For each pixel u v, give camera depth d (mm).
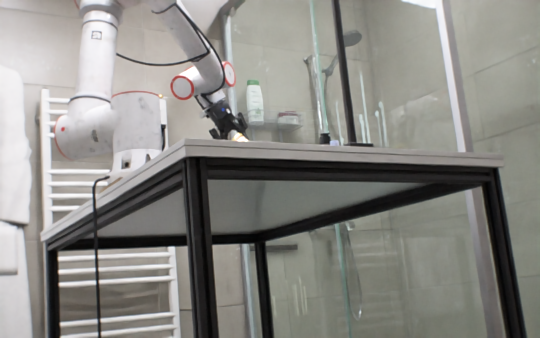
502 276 1482
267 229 2320
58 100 2479
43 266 2402
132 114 1529
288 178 1234
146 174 1274
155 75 2818
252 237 2416
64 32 2646
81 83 1644
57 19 2643
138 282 2478
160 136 1566
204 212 1120
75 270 2369
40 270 2394
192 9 2993
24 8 2581
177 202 1577
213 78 1982
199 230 1108
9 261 2286
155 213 1713
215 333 1081
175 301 2552
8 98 2402
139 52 2803
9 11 2548
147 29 2850
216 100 2136
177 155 1145
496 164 1512
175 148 1150
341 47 1393
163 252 2658
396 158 1359
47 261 2029
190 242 1117
